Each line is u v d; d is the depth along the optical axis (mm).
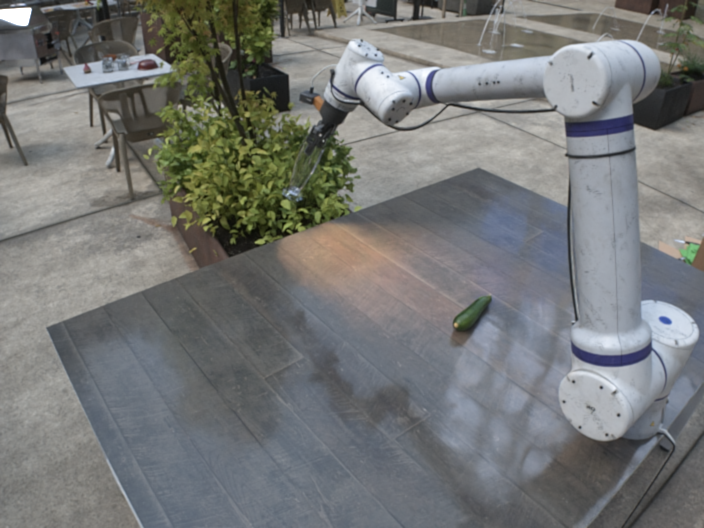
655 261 1823
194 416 1208
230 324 1484
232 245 2569
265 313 1529
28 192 3905
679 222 3793
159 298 1571
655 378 996
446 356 1401
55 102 5857
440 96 1282
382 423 1211
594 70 778
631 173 855
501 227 1986
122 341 1409
